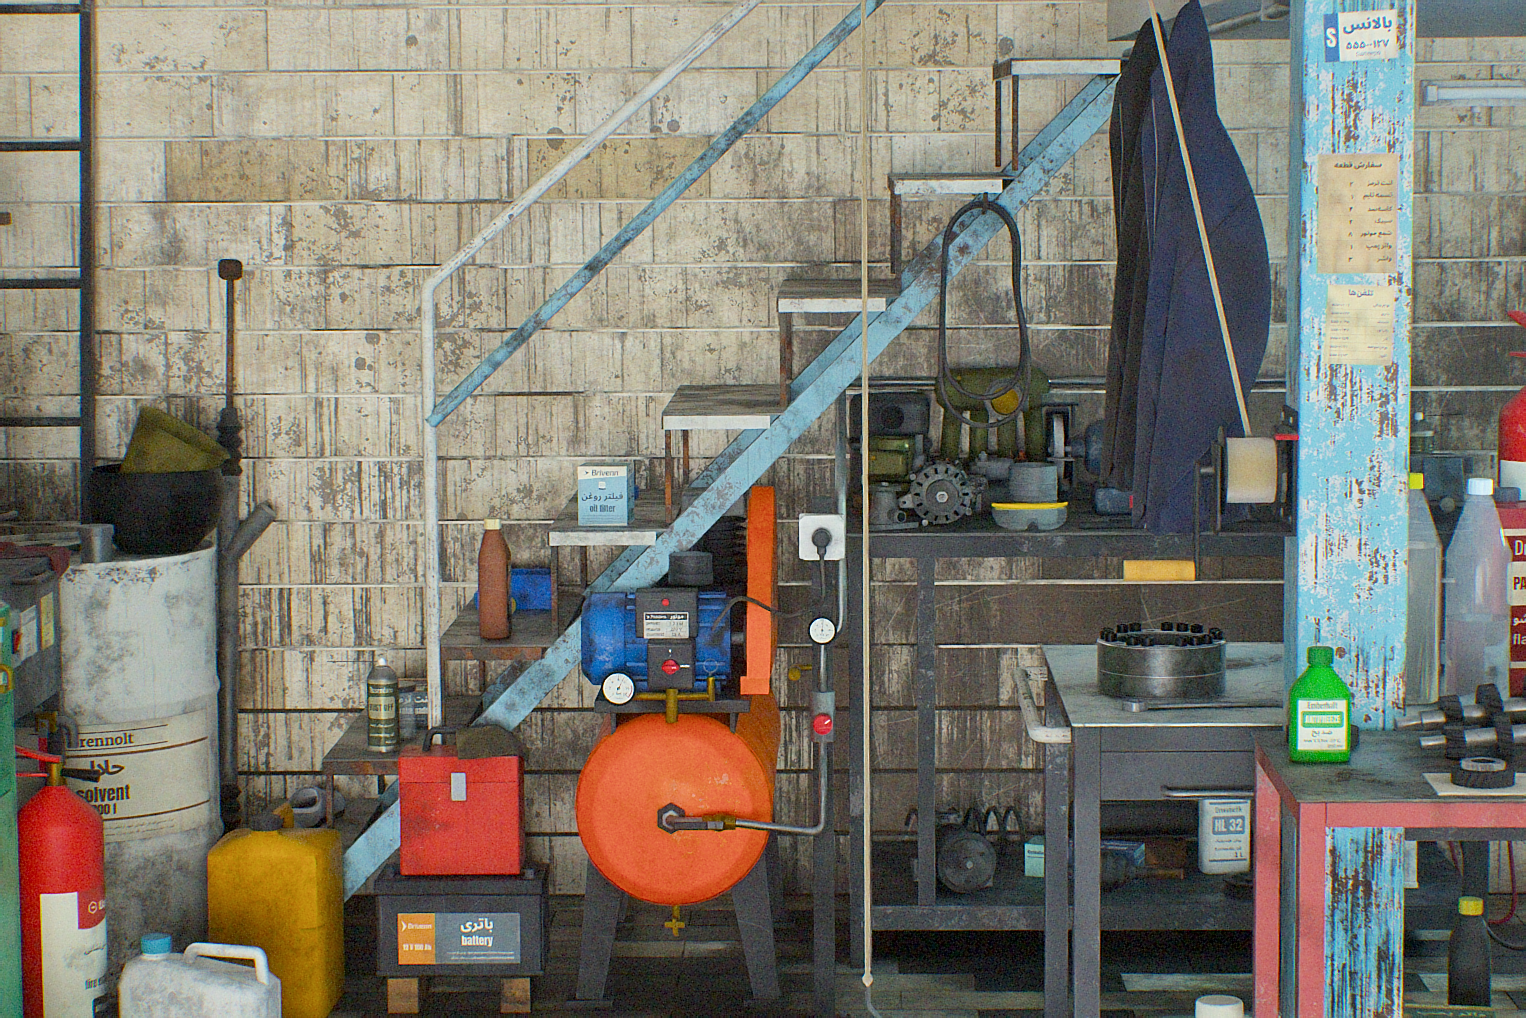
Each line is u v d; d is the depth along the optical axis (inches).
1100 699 188.50
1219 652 189.50
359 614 303.25
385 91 298.09
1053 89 296.76
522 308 299.91
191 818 272.70
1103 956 281.92
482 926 265.18
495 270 299.60
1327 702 162.26
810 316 299.42
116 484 272.48
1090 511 288.97
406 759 264.87
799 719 303.39
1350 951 174.46
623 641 261.92
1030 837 304.09
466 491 301.82
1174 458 192.47
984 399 267.40
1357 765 162.03
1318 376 171.27
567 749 304.17
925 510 278.66
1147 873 281.20
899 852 298.52
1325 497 171.93
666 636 260.03
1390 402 171.33
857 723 276.20
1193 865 292.43
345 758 272.83
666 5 296.72
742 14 264.57
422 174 298.82
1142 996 268.83
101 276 300.45
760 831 261.20
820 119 297.50
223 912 261.93
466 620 284.93
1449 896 280.05
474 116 298.16
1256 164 297.08
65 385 301.58
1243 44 295.97
